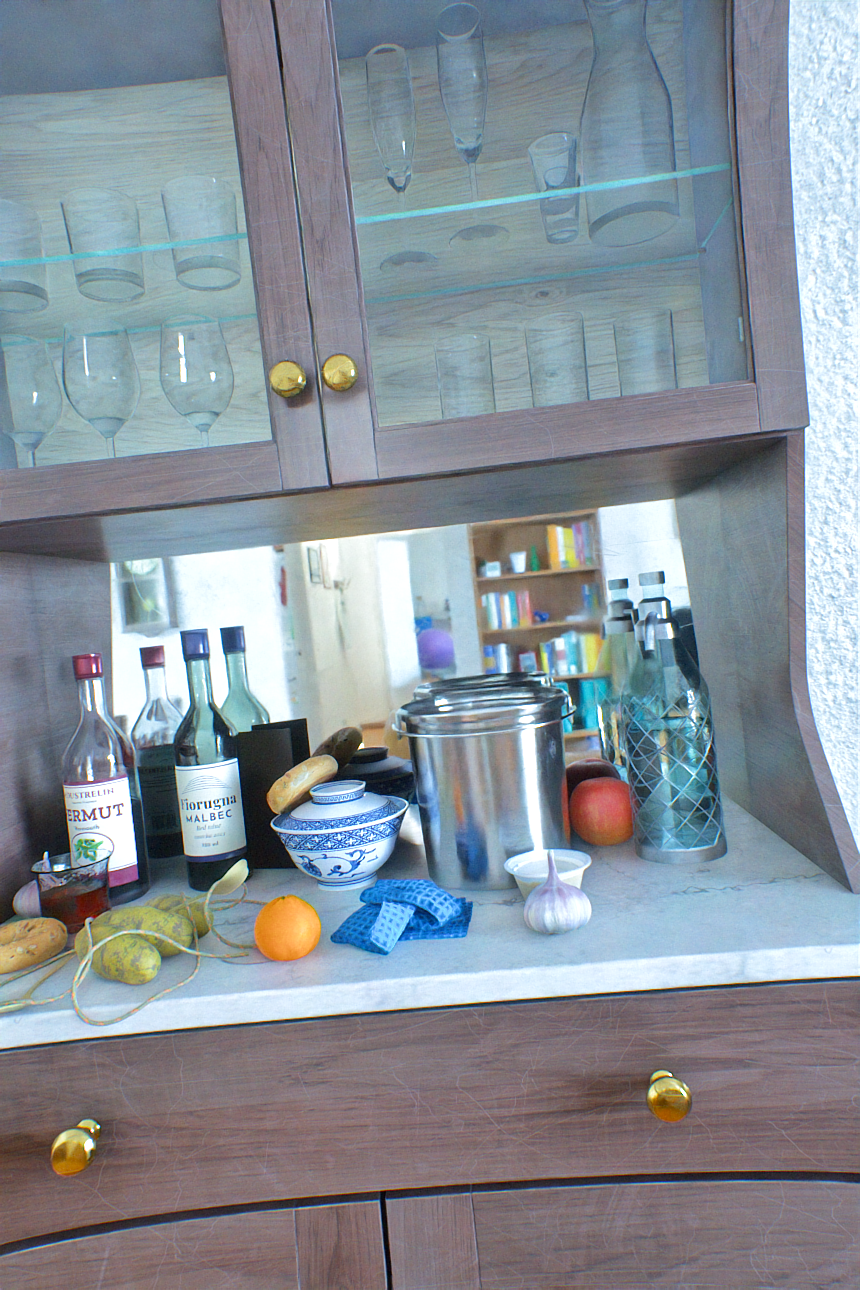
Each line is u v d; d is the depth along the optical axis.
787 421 0.798
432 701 1.033
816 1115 0.687
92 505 0.838
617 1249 0.700
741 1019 0.688
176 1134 0.718
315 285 0.819
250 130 0.818
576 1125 0.698
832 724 1.081
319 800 0.948
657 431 0.805
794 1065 0.687
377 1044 0.706
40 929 0.842
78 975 0.731
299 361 0.822
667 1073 0.690
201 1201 0.718
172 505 0.849
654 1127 0.695
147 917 0.805
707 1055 0.691
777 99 0.790
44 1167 0.724
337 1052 0.708
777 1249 0.692
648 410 0.805
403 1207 0.709
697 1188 0.695
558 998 0.700
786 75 0.789
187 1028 0.722
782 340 0.796
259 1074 0.712
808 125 1.061
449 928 0.789
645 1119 0.695
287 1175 0.713
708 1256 0.696
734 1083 0.690
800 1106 0.688
